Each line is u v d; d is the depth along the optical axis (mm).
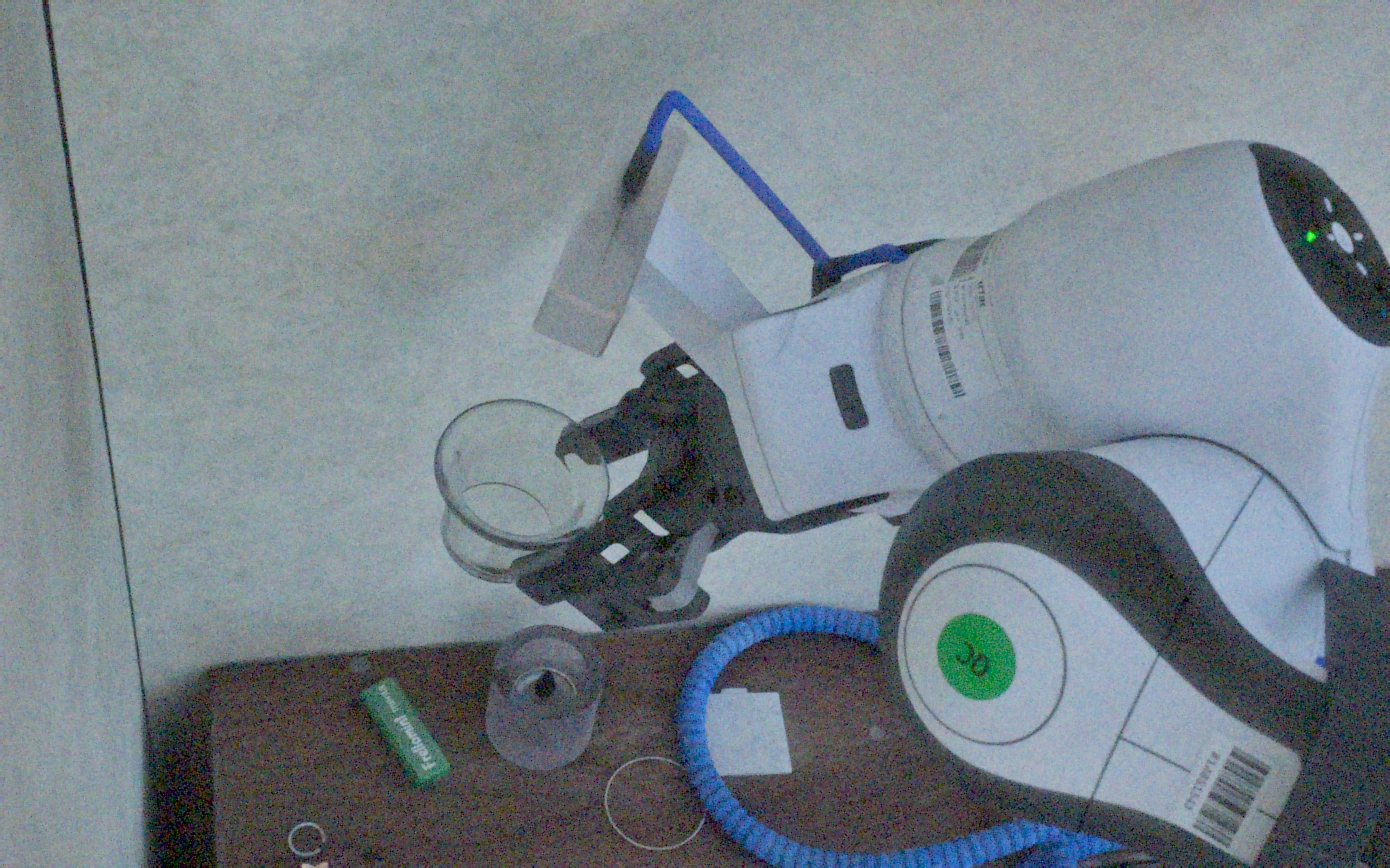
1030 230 559
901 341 581
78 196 770
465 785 1037
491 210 822
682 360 739
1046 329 544
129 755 930
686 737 1057
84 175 762
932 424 580
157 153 760
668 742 1074
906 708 496
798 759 1079
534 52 756
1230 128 874
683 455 674
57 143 722
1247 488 518
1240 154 525
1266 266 504
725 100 797
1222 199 515
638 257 588
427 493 979
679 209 845
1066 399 549
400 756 1032
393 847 1005
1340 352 511
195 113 747
